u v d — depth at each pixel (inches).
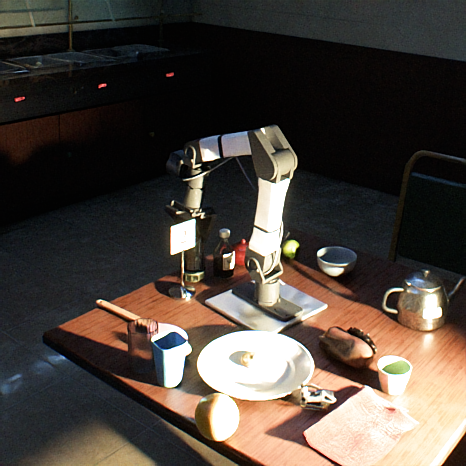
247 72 209.06
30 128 148.34
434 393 54.96
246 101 210.99
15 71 148.60
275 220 64.78
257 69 206.58
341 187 188.73
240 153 65.32
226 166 201.09
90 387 97.01
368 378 56.63
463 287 73.55
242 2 206.54
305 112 198.41
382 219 167.43
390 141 183.28
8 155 144.81
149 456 84.19
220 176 192.08
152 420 91.02
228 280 72.41
